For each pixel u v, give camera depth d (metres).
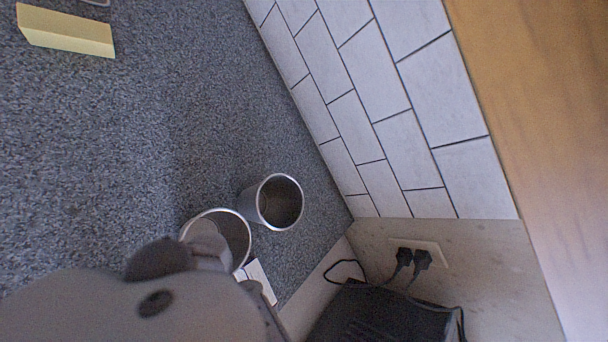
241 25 0.462
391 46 0.324
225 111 0.406
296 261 0.442
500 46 0.055
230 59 0.432
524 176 0.064
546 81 0.052
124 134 0.309
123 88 0.317
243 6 0.474
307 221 0.477
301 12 0.397
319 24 0.384
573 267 0.066
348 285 0.487
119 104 0.311
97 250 0.272
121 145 0.304
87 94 0.292
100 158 0.289
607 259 0.060
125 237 0.290
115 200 0.290
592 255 0.062
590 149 0.053
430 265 0.481
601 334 0.069
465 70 0.280
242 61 0.448
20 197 0.242
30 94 0.261
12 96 0.252
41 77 0.269
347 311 0.504
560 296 0.072
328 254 0.594
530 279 0.353
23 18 0.246
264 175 0.432
